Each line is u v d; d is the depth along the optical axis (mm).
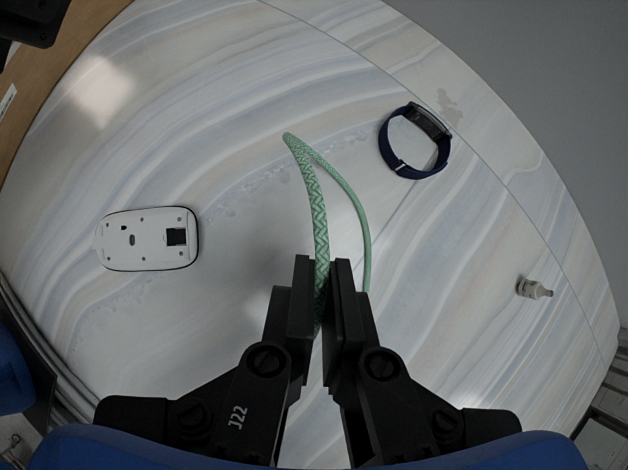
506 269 231
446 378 224
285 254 207
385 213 216
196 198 199
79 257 185
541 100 188
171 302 196
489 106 231
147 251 171
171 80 195
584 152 183
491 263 229
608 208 195
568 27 96
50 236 179
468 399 228
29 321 168
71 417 159
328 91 211
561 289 245
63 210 182
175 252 174
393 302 216
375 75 216
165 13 192
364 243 214
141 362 192
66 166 182
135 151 192
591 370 269
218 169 201
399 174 212
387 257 216
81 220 185
